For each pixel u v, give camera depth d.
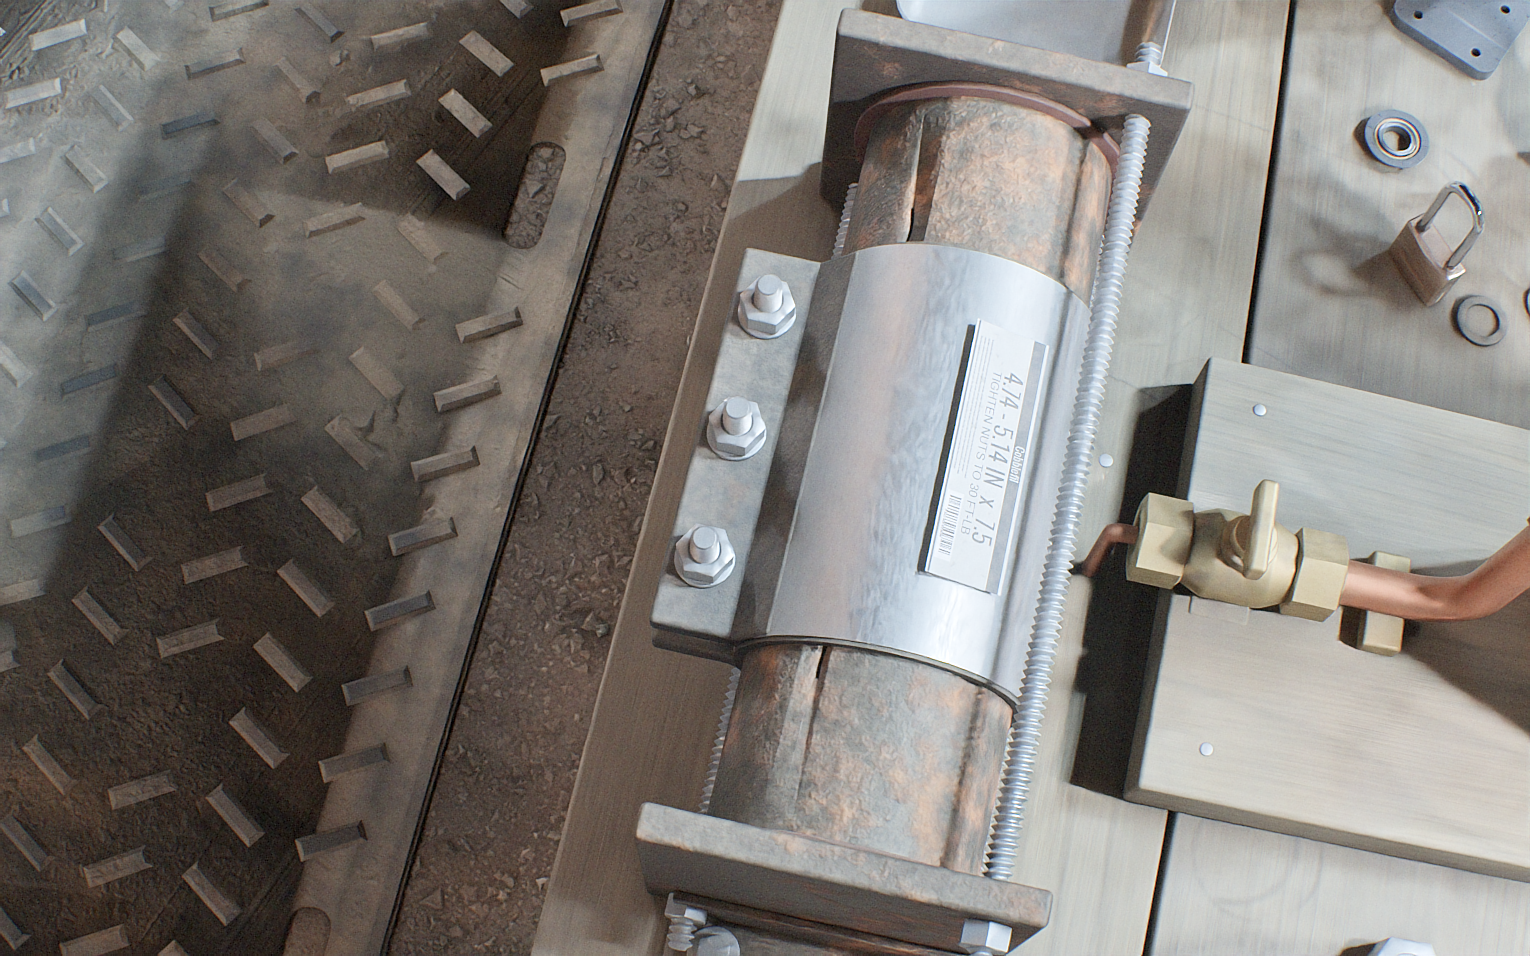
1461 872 0.948
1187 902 0.942
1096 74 0.899
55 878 1.774
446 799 1.813
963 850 0.828
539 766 1.826
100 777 1.807
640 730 0.965
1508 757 0.929
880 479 0.852
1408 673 0.943
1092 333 0.875
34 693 1.831
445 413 1.934
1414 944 0.915
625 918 0.934
